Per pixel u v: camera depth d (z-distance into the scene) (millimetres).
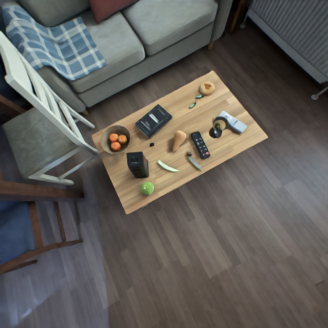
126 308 1104
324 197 1135
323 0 1020
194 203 1224
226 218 1171
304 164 1203
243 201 1186
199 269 1109
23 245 829
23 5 1112
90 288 1160
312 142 1236
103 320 1103
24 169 939
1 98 1025
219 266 1100
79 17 1186
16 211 877
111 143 954
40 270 1232
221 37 1584
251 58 1485
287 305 1013
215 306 1049
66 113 1053
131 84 1414
